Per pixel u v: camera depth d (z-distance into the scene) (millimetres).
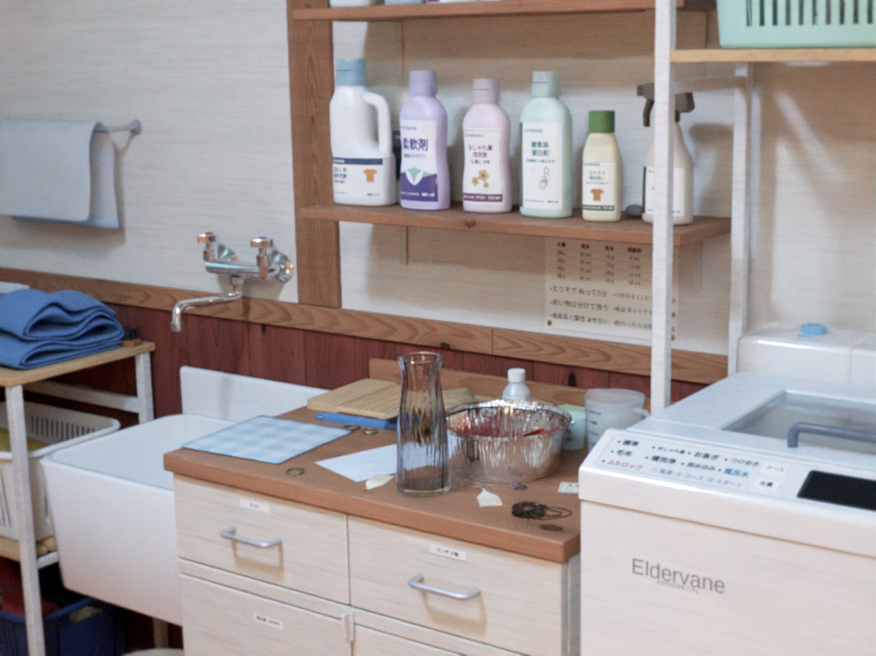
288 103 2700
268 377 2856
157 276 3010
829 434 1590
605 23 2267
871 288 2085
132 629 3272
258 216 2801
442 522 1913
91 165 3072
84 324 2899
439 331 2560
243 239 2838
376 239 2632
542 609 1853
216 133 2829
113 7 2941
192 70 2837
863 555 1472
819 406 1877
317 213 2420
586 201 2168
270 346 2836
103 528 2578
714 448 1623
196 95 2843
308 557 2095
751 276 2196
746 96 2080
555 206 2209
